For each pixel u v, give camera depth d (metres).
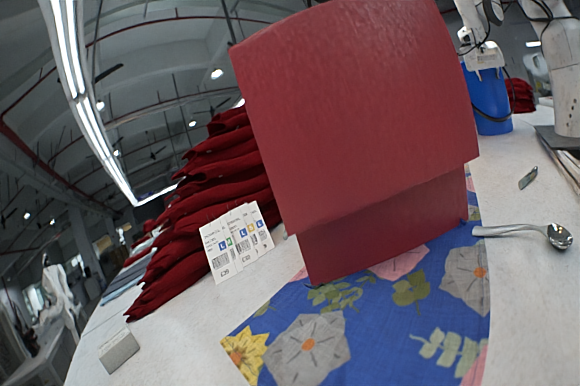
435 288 0.158
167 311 0.357
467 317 0.107
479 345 0.078
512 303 0.073
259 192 0.552
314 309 0.223
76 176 5.646
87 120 0.902
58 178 2.960
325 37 0.160
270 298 0.281
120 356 0.209
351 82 0.168
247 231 0.462
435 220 0.219
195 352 0.219
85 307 4.406
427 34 0.138
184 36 3.862
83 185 5.948
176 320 0.312
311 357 0.162
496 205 0.186
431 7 0.126
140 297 0.369
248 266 0.427
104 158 1.539
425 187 0.213
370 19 0.148
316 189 0.198
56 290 0.735
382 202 0.227
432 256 0.199
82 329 2.570
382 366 0.122
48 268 0.751
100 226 12.278
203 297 0.365
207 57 4.437
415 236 0.228
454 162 0.167
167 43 3.688
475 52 0.314
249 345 0.205
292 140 0.189
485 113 0.441
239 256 0.437
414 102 0.161
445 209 0.213
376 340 0.147
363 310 0.187
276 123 0.188
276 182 0.202
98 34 1.692
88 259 5.885
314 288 0.256
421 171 0.176
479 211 0.205
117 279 0.785
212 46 4.250
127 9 1.277
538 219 0.087
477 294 0.116
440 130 0.162
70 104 0.599
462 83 0.143
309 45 0.164
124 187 3.052
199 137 10.209
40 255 5.288
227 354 0.202
